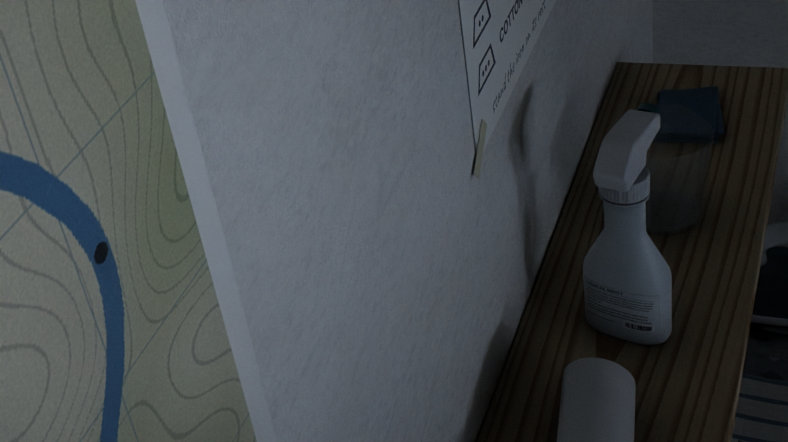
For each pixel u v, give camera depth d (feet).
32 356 1.173
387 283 2.114
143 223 1.344
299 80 1.699
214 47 1.464
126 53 1.283
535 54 2.953
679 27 4.564
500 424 2.767
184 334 1.453
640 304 2.760
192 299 1.464
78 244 1.230
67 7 1.179
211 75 1.464
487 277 2.727
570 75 3.345
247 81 1.553
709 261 3.012
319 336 1.851
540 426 2.723
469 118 2.484
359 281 1.987
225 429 1.576
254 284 1.625
